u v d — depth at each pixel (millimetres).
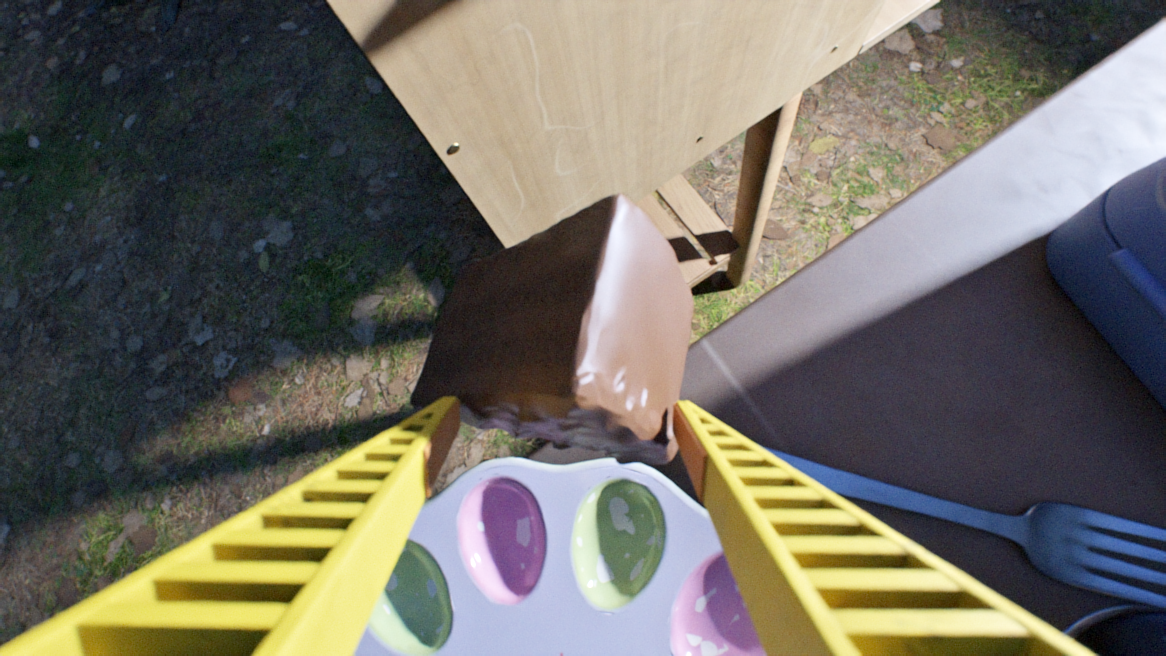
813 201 1153
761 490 101
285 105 1473
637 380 132
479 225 1266
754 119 450
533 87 256
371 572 87
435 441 124
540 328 133
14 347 1376
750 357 247
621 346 125
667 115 357
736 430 239
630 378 129
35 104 1640
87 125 1577
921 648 66
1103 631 188
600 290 123
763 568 83
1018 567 208
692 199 949
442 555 225
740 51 341
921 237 251
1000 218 248
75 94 1625
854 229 1123
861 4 385
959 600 74
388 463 108
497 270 177
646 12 258
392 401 1171
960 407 227
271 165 1419
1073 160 250
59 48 1700
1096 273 211
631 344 129
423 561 233
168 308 1337
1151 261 187
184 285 1350
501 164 294
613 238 129
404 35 192
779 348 247
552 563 218
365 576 84
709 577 214
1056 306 233
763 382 243
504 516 236
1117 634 184
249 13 1608
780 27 345
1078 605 201
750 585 89
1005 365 229
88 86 1628
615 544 226
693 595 213
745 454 117
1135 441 214
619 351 124
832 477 223
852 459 228
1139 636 178
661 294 147
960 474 220
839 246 256
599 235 130
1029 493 214
